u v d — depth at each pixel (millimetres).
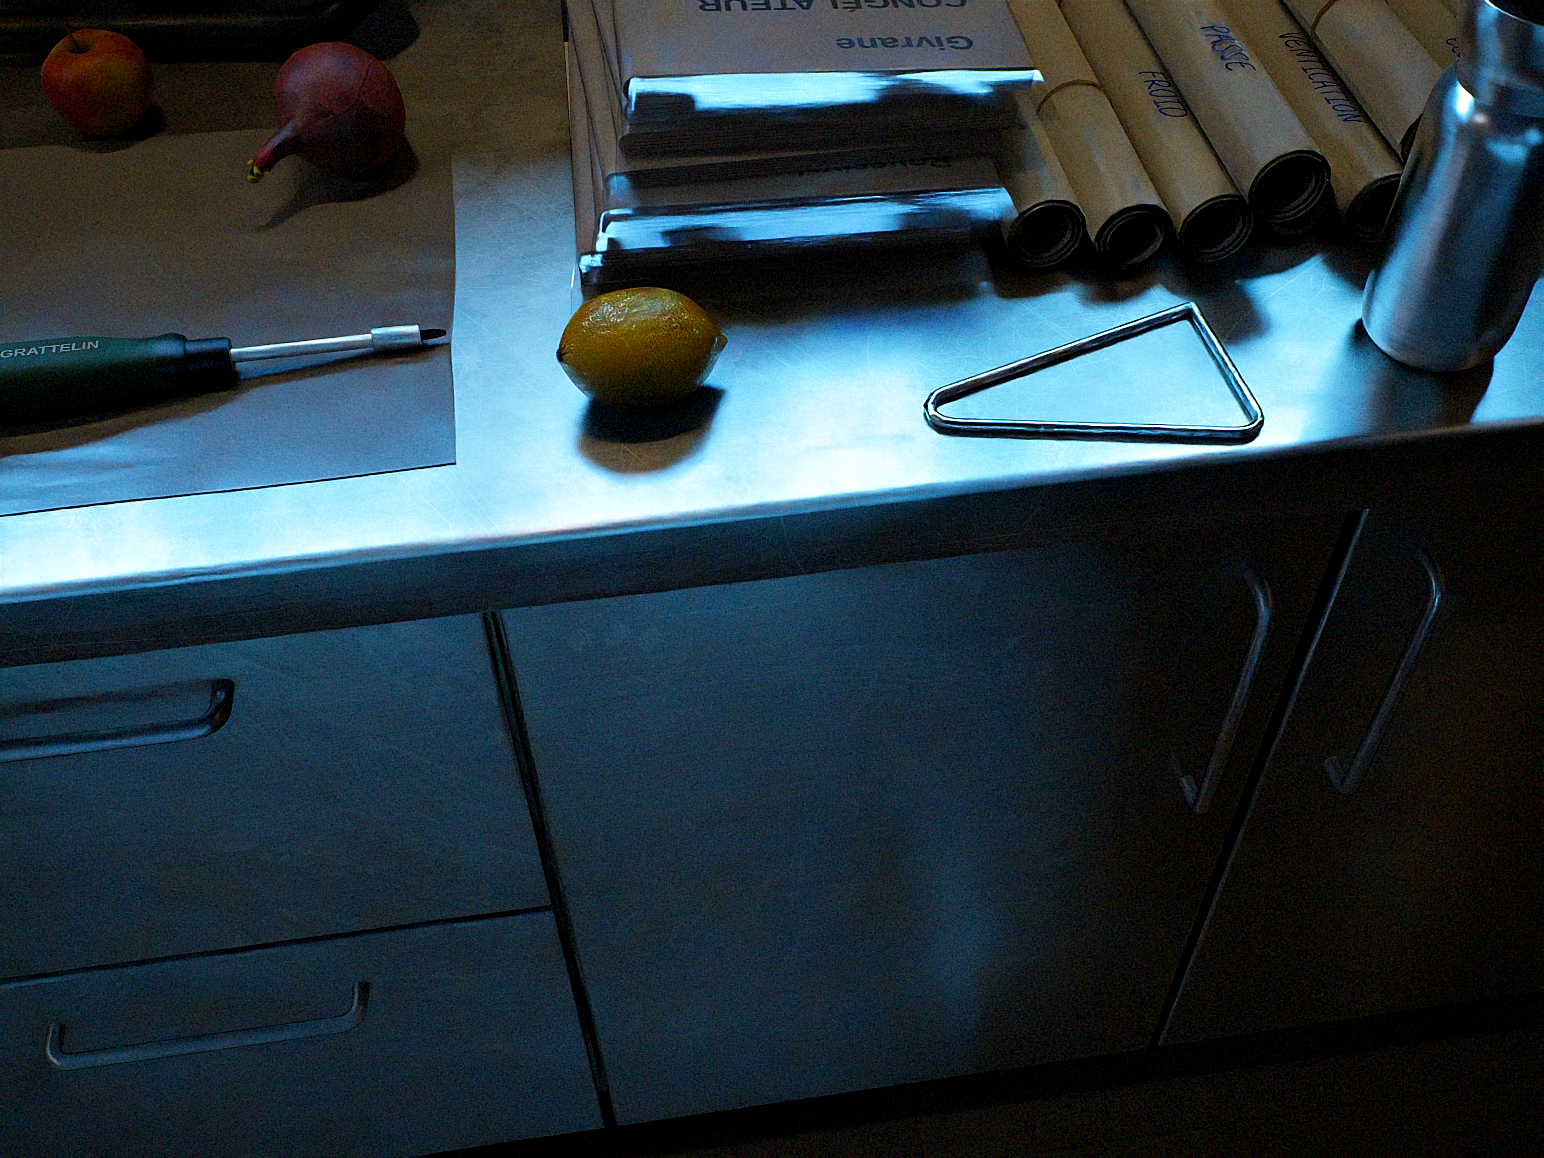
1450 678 957
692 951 1073
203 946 978
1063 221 830
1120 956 1174
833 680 868
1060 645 875
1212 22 850
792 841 987
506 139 924
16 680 772
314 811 889
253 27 974
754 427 751
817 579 803
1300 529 830
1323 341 788
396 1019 1084
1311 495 761
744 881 1014
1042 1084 1460
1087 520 751
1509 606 910
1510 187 681
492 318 810
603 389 727
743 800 944
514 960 1047
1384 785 1042
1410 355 761
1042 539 756
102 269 842
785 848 992
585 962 1063
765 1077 1242
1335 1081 1458
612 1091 1220
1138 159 835
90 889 914
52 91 896
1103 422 742
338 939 999
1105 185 815
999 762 954
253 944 984
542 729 863
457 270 838
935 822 995
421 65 983
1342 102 859
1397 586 880
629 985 1096
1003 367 769
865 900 1056
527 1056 1154
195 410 763
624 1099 1234
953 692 893
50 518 715
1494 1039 1484
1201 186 810
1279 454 737
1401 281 742
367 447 744
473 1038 1121
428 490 725
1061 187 812
